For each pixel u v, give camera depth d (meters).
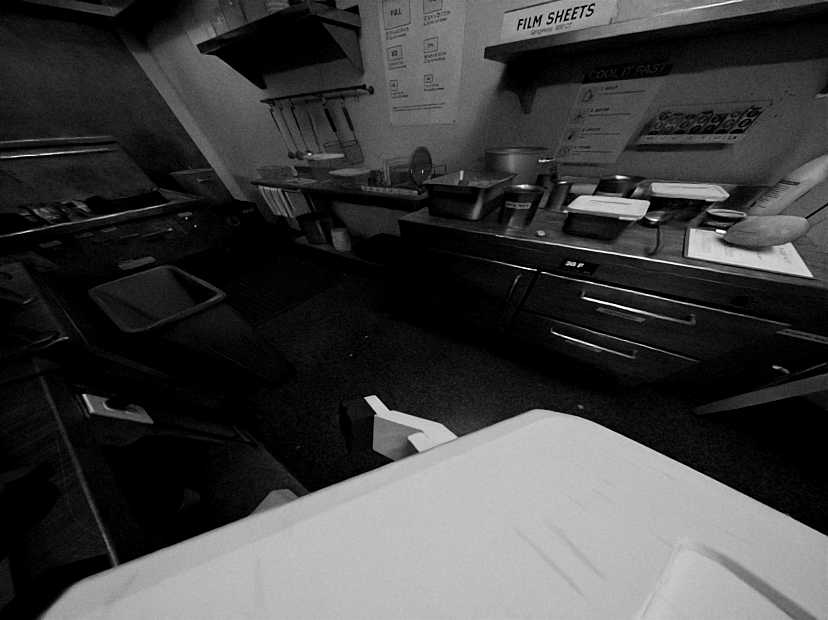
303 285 2.048
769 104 0.730
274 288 2.027
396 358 1.383
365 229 2.183
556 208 0.933
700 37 0.705
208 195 2.197
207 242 2.026
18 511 0.052
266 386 1.225
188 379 0.733
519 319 1.041
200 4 1.400
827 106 0.688
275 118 1.751
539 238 0.745
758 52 0.680
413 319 1.650
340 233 1.924
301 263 2.402
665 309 0.691
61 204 1.503
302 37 1.254
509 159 0.950
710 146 0.846
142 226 1.683
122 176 2.027
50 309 0.548
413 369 1.317
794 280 0.514
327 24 1.013
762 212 0.761
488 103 1.069
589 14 0.676
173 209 1.736
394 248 2.051
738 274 0.546
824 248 0.887
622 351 0.885
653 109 0.849
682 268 0.591
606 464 0.053
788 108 0.720
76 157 1.815
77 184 1.876
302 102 1.540
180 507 0.623
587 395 1.153
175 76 1.955
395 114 1.302
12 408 0.346
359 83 1.280
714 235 0.701
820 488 0.841
